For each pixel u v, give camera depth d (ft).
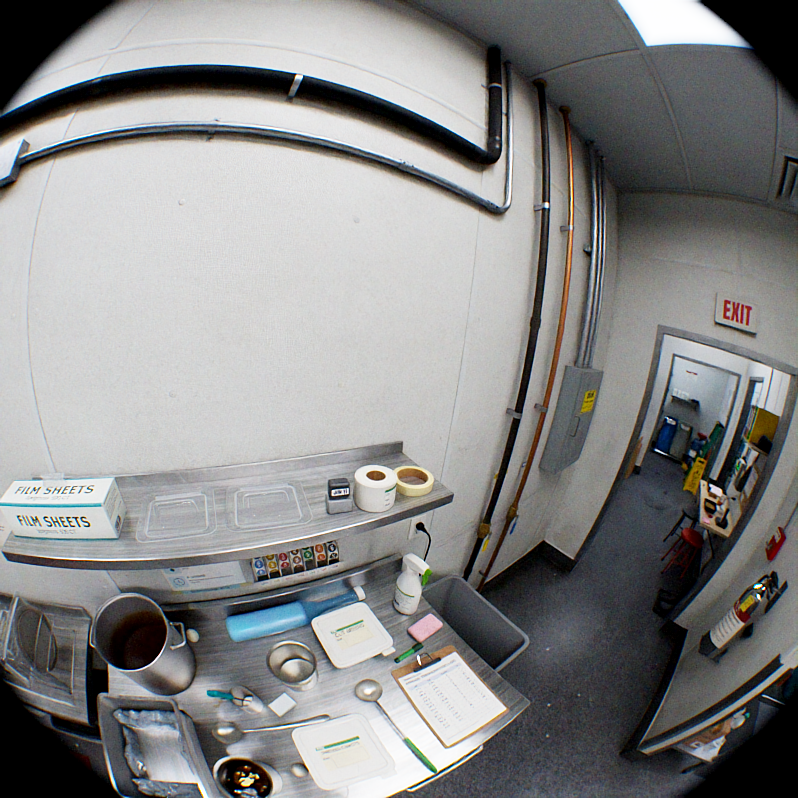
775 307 1.824
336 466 2.354
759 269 1.965
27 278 0.545
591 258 3.813
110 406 1.250
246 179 1.344
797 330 1.409
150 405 1.443
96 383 1.150
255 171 1.352
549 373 4.061
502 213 2.628
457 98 1.835
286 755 0.776
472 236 2.507
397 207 2.012
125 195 0.886
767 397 3.723
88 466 1.177
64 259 0.745
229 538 1.330
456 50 1.523
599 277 4.025
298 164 1.486
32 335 0.701
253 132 1.172
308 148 1.467
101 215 0.828
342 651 1.824
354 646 1.900
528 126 2.427
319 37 0.943
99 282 0.994
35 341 0.732
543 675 3.302
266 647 1.873
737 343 2.784
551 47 1.247
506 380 3.447
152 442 1.499
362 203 1.853
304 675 1.674
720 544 3.907
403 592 2.523
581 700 2.451
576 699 2.515
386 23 1.060
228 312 1.613
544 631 4.431
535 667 3.538
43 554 0.480
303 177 1.548
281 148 1.368
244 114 1.094
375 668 1.900
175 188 1.092
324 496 1.926
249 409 1.887
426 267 2.344
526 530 5.791
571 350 4.332
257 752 0.711
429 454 3.058
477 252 2.588
